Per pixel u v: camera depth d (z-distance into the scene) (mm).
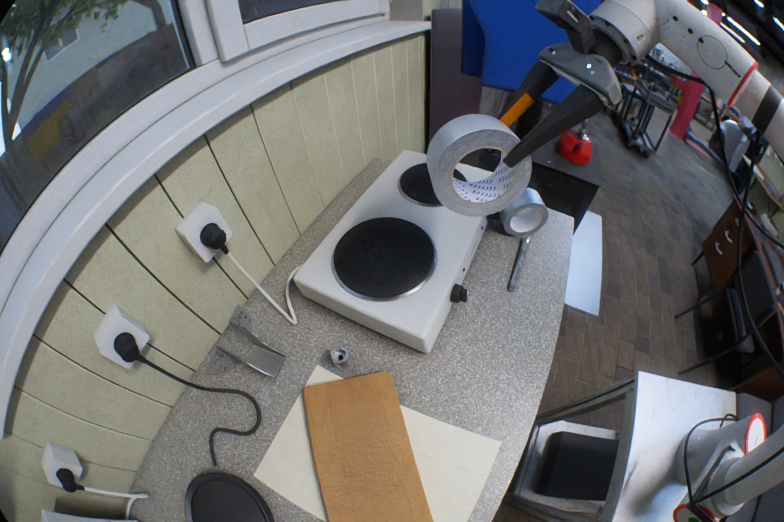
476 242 575
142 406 340
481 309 529
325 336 508
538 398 421
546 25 617
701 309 1347
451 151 293
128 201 263
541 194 1355
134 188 247
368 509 314
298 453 382
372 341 500
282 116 468
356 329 515
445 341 495
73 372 204
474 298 544
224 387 444
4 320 101
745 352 720
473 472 359
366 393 424
